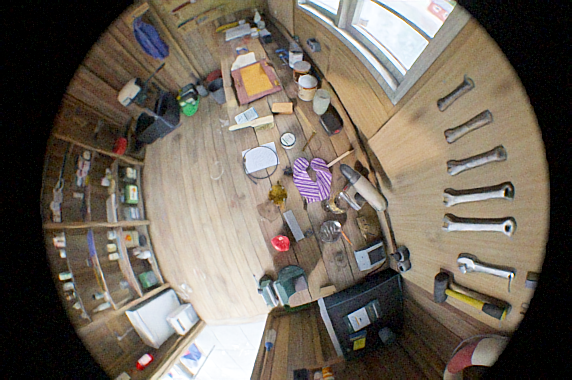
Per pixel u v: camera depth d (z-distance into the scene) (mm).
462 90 118
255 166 734
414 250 477
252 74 738
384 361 497
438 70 153
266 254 1573
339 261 705
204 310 1519
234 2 579
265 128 749
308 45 588
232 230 1590
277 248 676
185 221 1597
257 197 726
